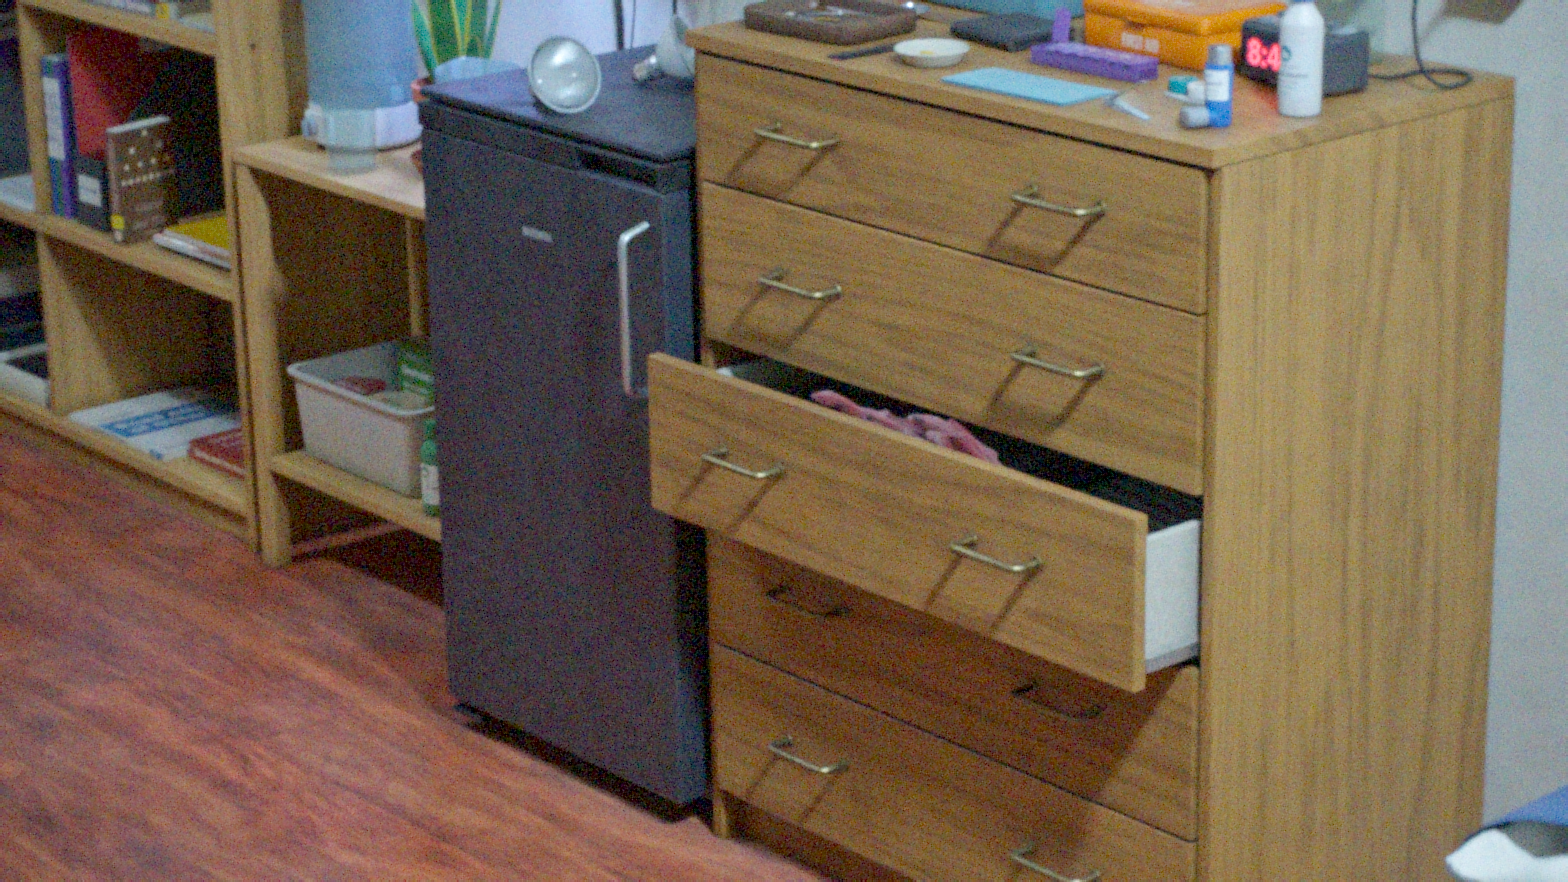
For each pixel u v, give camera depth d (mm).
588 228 4146
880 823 4009
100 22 5276
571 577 4328
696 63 3981
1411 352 3649
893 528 3744
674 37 4284
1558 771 3838
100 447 5564
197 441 5445
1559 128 3652
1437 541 3749
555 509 4323
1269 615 3595
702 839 4267
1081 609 3545
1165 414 3517
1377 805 3784
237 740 4584
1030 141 3581
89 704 4709
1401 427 3666
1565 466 3741
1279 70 3505
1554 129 3657
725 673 4174
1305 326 3531
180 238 5341
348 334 5274
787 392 4133
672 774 4254
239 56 5044
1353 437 3619
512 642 4459
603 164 4137
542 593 4384
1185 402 3492
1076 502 3517
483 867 4204
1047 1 3944
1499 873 2529
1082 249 3557
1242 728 3608
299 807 4379
